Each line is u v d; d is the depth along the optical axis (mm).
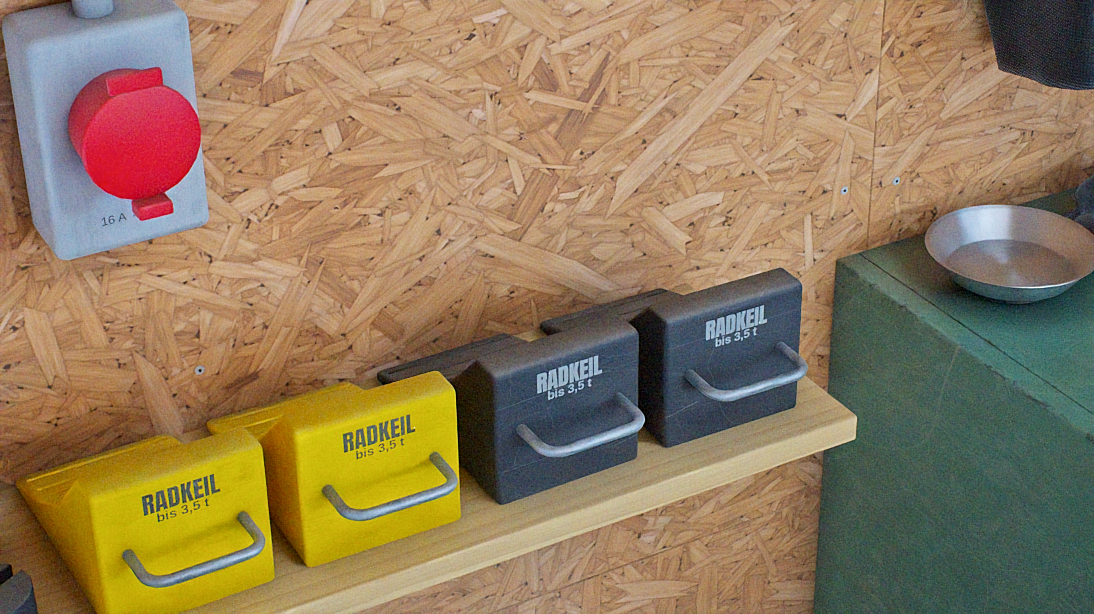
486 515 1471
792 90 1722
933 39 1777
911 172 1834
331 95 1504
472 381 1461
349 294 1590
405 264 1603
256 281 1542
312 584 1405
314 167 1524
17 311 1454
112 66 1338
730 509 1910
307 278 1564
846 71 1743
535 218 1647
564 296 1698
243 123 1478
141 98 1310
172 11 1348
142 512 1329
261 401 1593
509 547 1456
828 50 1722
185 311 1523
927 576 1835
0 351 1461
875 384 1829
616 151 1658
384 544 1443
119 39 1332
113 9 1351
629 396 1499
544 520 1465
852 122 1772
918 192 1850
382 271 1595
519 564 1806
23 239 1432
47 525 1442
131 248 1477
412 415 1405
